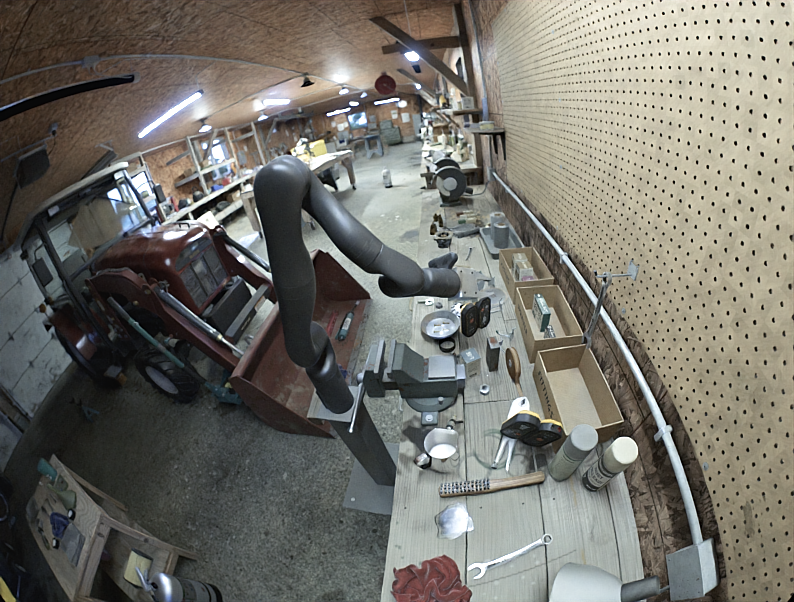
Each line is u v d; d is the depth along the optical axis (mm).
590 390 712
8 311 1566
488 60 1413
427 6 1662
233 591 785
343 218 516
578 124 612
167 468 1414
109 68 798
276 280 536
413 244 3504
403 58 3811
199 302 1765
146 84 1371
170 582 552
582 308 835
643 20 217
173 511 1144
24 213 1633
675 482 302
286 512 1204
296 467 1438
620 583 189
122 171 1779
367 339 2264
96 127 1450
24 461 1056
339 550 1022
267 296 2208
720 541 125
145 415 1837
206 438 1640
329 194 513
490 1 967
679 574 153
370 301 2653
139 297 1436
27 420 1589
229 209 6417
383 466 1117
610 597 172
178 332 1590
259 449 1555
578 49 465
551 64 638
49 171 1390
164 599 459
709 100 175
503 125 1493
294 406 1792
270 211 438
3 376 1302
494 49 1219
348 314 2450
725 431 202
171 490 1272
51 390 2216
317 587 856
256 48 1799
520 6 654
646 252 440
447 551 476
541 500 523
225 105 3632
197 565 873
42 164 878
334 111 12997
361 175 7941
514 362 789
